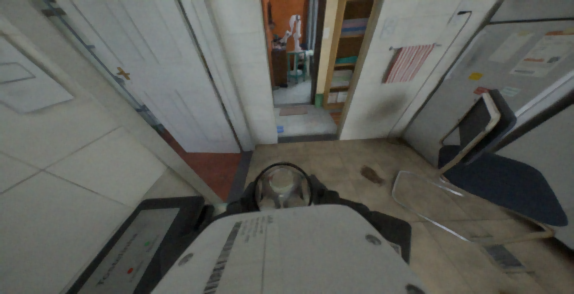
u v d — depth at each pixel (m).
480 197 0.677
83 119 0.292
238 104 1.254
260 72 1.166
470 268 0.759
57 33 0.258
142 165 0.406
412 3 0.868
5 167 0.208
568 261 0.747
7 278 0.205
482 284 0.709
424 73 1.170
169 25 0.838
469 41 1.009
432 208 1.022
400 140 1.655
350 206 0.093
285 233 0.057
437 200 1.066
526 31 0.751
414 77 1.134
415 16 0.912
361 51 1.146
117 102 0.346
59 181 0.257
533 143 0.813
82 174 0.287
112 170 0.336
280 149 1.690
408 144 1.589
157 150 0.446
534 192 0.607
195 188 0.617
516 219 0.924
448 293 0.695
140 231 0.265
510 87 0.816
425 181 1.202
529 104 0.760
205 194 0.686
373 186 1.203
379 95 1.314
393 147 1.569
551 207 0.565
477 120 0.697
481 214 0.965
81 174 0.285
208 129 1.444
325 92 2.363
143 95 1.209
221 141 1.557
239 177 1.391
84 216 0.286
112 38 0.913
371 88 1.265
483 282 0.714
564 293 0.662
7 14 0.210
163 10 0.783
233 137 1.491
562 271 0.720
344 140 1.735
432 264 0.784
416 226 0.939
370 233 0.054
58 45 0.258
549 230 0.570
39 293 0.230
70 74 0.271
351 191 1.181
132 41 0.919
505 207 0.623
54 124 0.255
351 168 1.377
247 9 0.890
